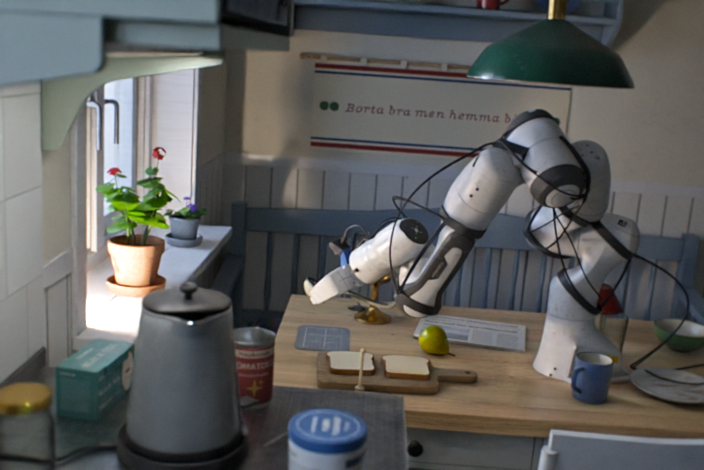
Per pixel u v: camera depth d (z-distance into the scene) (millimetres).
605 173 1658
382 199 3007
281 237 3054
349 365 1819
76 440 1151
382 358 1874
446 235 1686
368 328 2167
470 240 1676
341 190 3007
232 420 1111
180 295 1100
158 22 723
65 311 1511
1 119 1171
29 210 1293
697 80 2869
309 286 1956
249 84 2939
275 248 3064
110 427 1197
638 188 2953
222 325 1081
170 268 2054
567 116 2909
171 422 1063
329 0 2692
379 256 1812
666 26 2835
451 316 2289
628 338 2224
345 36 2889
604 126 2917
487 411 1702
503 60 1783
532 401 1767
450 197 1687
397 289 1783
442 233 1698
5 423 1185
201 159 2607
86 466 1083
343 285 1860
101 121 1919
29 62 719
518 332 2190
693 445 1317
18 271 1269
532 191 1596
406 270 1816
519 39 1807
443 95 2912
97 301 1761
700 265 3009
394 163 2977
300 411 1295
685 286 2951
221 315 1078
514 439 1729
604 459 1324
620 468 1325
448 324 2218
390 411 1317
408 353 2005
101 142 1930
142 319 1078
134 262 1795
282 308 3113
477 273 3051
